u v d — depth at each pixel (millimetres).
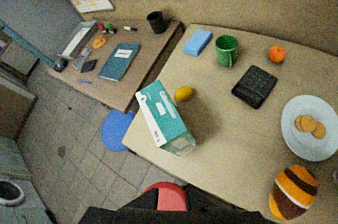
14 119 1993
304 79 436
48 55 984
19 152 1858
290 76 457
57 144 1676
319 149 336
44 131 1870
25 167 1657
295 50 486
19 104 2023
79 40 977
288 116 400
